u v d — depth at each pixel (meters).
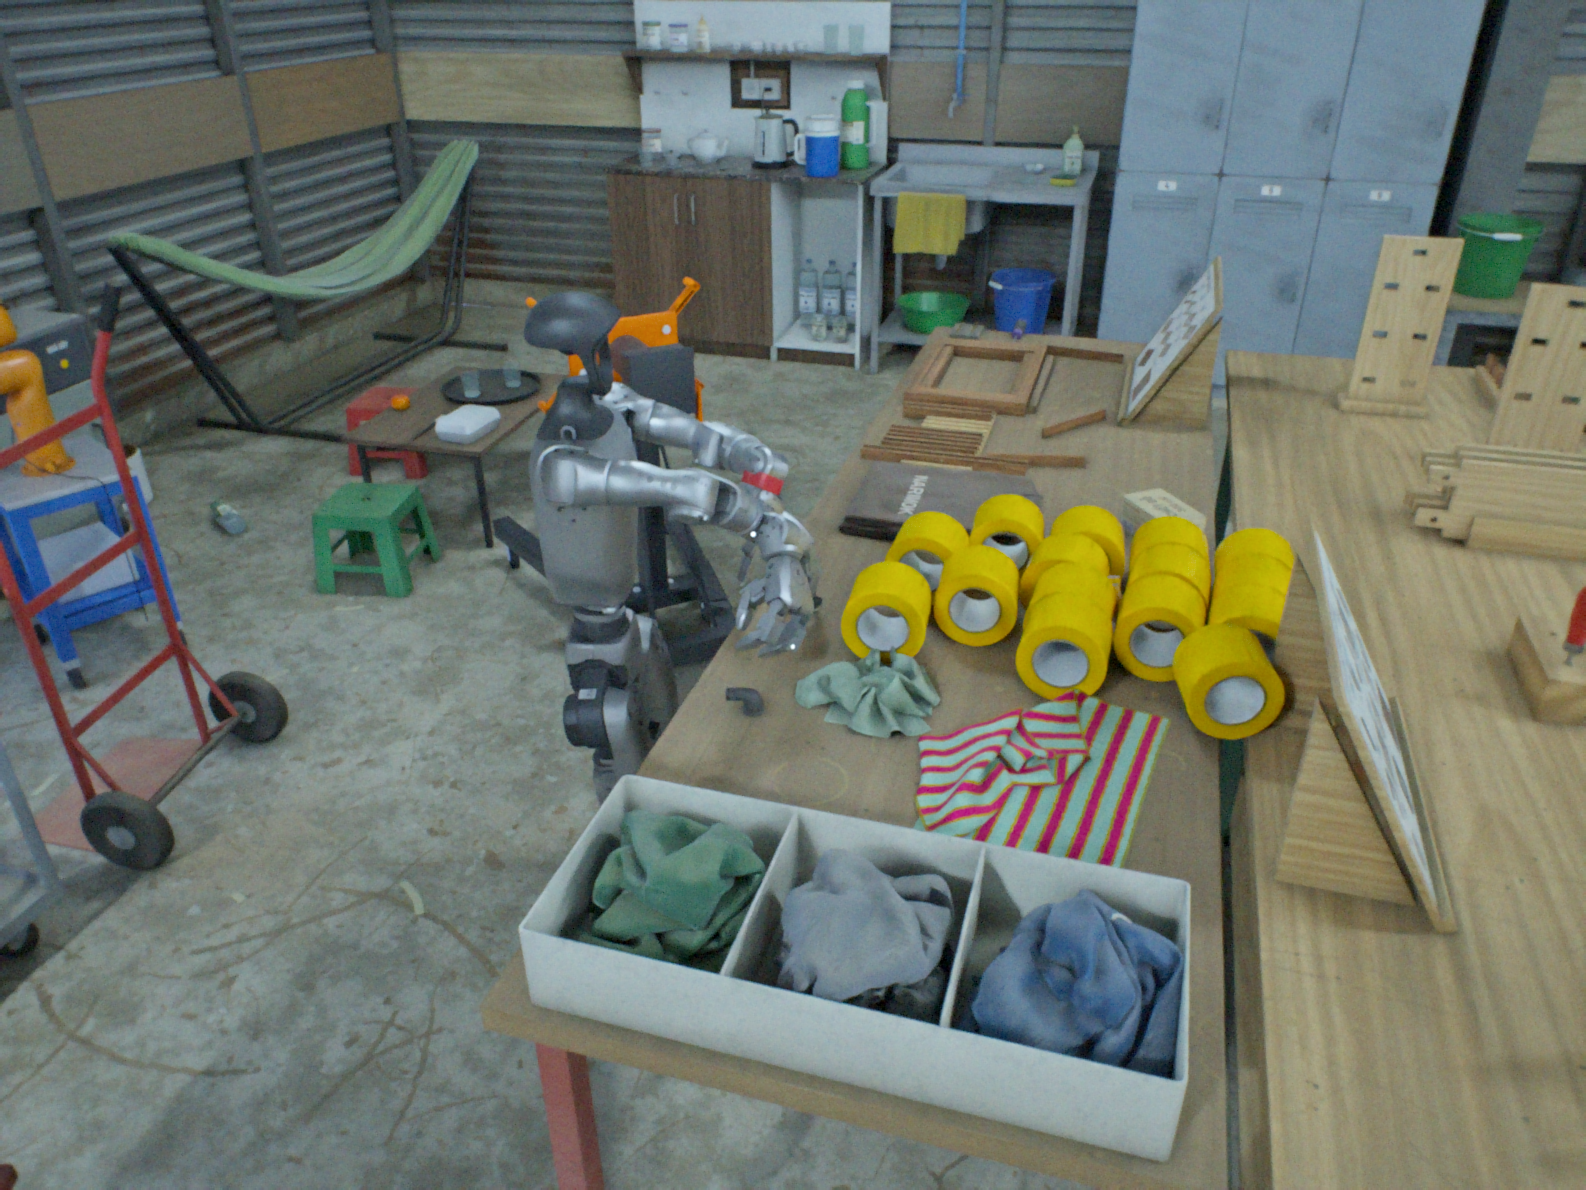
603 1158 1.958
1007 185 4.911
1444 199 4.881
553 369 5.511
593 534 1.773
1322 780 1.330
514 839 2.649
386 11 5.810
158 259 4.235
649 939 1.252
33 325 3.580
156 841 2.503
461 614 3.529
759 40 5.316
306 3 5.386
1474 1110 1.136
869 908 1.189
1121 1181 1.092
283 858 2.600
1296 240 4.705
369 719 3.059
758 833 1.402
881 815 1.521
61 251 4.268
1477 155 4.515
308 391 5.268
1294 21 4.360
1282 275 4.781
